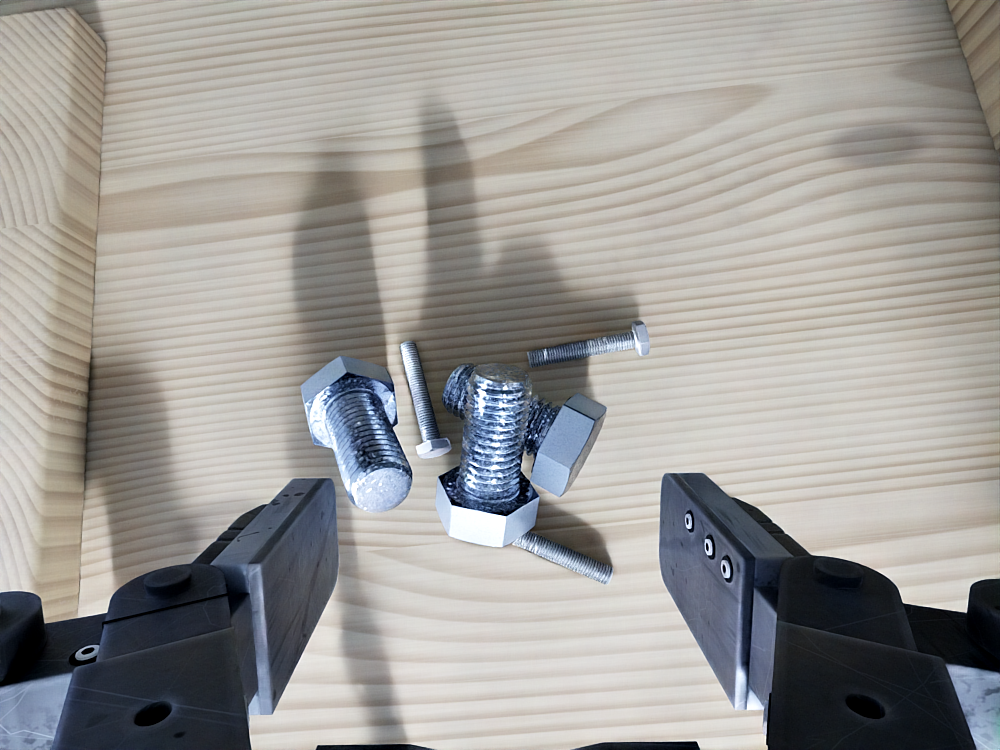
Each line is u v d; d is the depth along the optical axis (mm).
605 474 203
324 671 195
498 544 176
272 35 252
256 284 227
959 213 215
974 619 65
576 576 197
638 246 221
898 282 211
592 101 235
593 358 212
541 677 191
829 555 193
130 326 227
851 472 198
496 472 175
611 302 217
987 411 200
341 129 240
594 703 188
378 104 241
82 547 209
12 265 211
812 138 226
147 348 224
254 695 79
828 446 201
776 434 203
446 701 191
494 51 243
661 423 206
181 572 71
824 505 197
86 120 236
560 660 191
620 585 195
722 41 237
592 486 203
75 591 202
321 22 252
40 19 234
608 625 193
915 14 234
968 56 225
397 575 200
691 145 228
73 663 64
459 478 185
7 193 218
